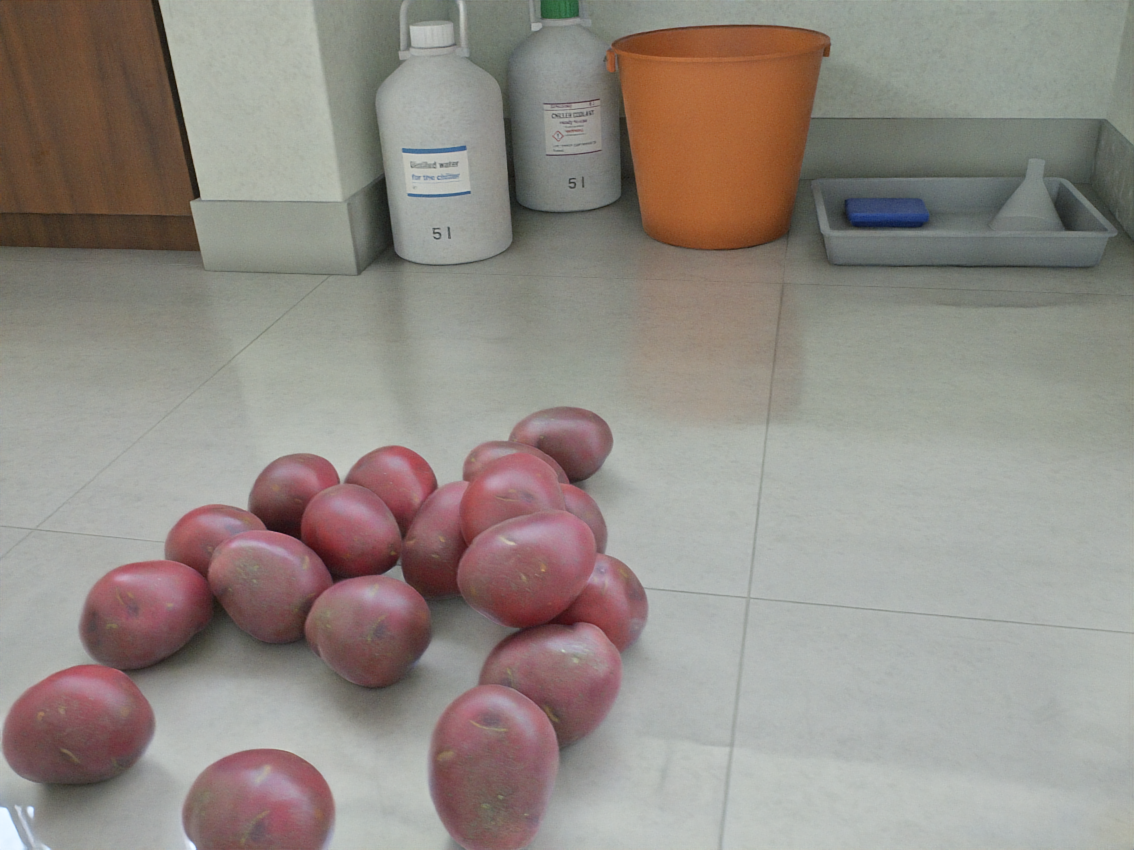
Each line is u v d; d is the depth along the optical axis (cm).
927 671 68.4
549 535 63.3
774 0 161.2
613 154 161.8
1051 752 61.8
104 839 59.5
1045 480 88.1
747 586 77.4
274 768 54.7
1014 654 69.4
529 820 55.3
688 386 107.1
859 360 110.5
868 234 131.5
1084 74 156.6
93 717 59.4
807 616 74.0
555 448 86.9
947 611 73.7
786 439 96.4
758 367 110.2
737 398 104.2
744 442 96.3
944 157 165.6
